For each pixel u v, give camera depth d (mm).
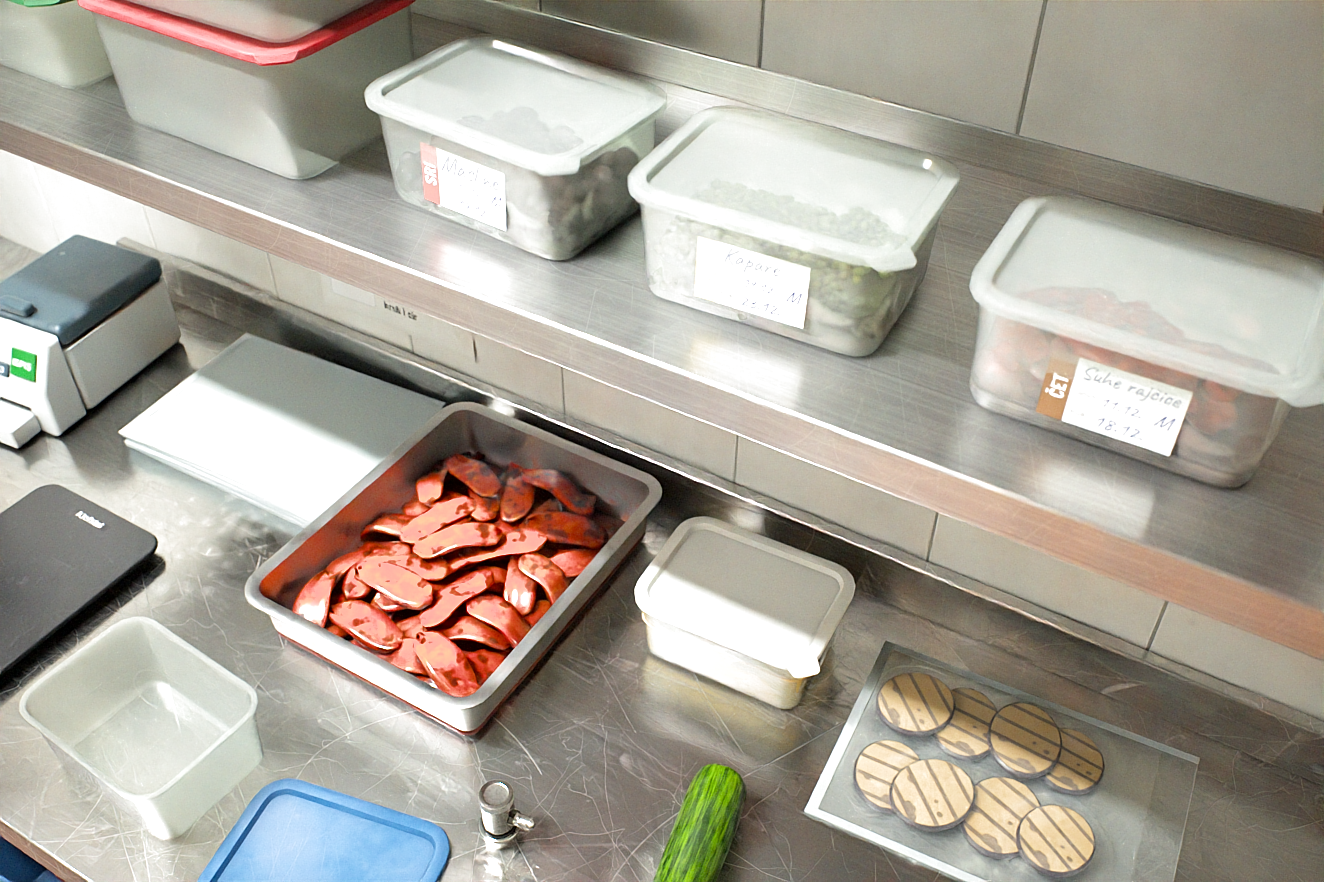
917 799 1005
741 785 982
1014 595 1121
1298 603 583
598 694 1103
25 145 935
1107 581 1057
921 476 659
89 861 976
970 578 1138
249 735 1066
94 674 1113
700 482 1227
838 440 675
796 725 1080
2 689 1100
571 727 1076
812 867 979
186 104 952
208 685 1106
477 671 1099
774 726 1079
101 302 1351
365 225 823
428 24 1069
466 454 1321
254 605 1092
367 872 970
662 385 723
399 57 1019
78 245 1427
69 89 969
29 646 1114
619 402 1251
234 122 931
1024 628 1111
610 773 1041
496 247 805
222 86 976
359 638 1104
